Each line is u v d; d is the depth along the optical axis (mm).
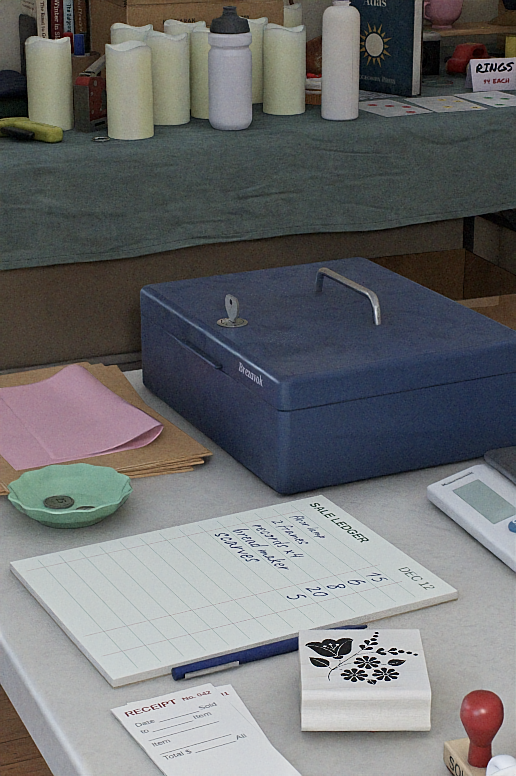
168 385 1490
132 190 2681
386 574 1164
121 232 2697
